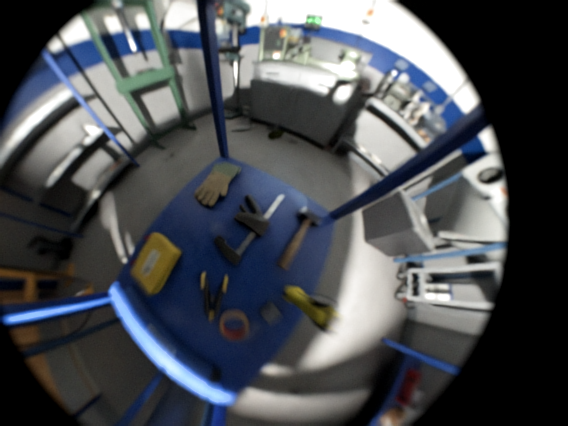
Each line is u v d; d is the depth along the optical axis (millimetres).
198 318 240
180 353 157
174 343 175
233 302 271
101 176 576
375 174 912
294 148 938
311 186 722
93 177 526
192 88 864
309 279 299
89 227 500
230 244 344
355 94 331
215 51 105
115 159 683
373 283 415
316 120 746
